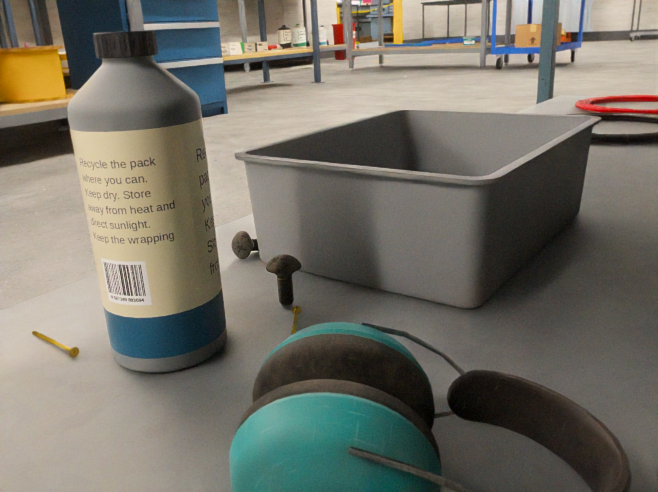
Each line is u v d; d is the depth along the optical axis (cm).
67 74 323.0
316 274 61.9
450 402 36.0
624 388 41.0
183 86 42.5
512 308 53.1
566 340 47.5
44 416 41.3
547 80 190.4
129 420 40.3
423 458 26.8
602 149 113.3
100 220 42.1
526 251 60.9
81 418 40.8
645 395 40.2
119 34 39.8
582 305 53.0
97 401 42.6
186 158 41.9
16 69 231.0
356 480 25.3
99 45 40.5
